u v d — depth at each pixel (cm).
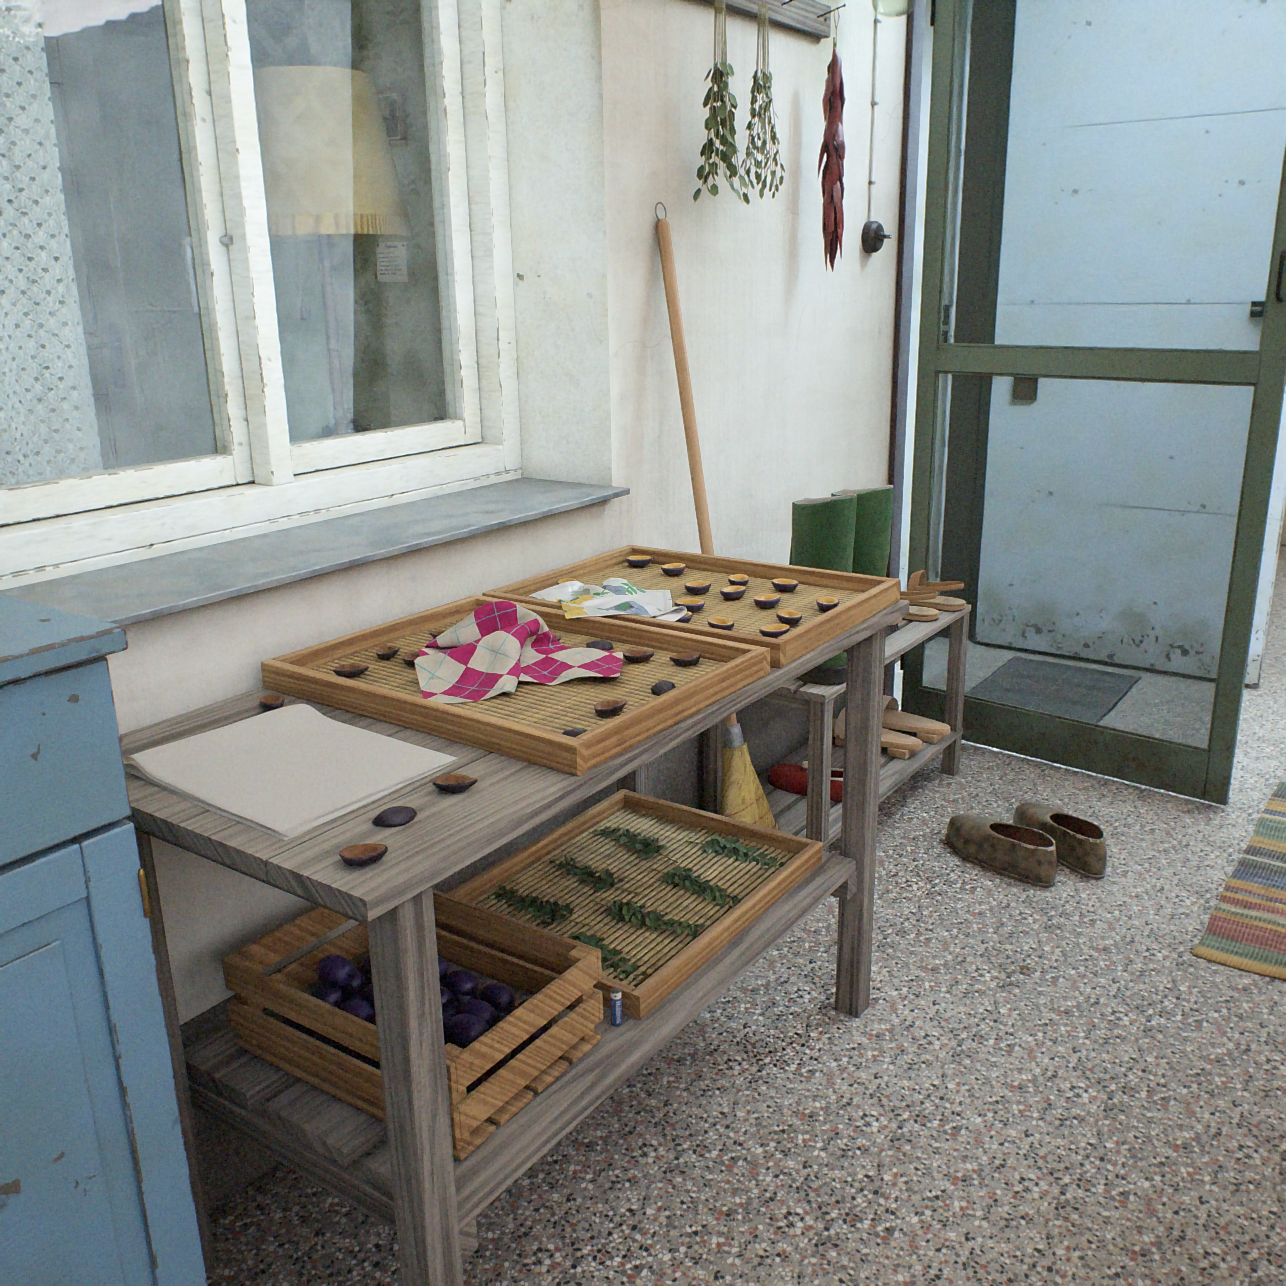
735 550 252.7
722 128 212.7
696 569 207.1
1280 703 346.3
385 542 170.5
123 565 159.6
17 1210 100.3
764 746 277.8
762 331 247.8
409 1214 117.4
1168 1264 151.7
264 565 157.9
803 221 254.6
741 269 237.4
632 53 199.1
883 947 224.9
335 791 120.6
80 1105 103.7
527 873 190.3
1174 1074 187.6
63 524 153.4
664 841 200.2
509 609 159.3
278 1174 170.3
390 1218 128.0
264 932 163.9
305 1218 162.2
